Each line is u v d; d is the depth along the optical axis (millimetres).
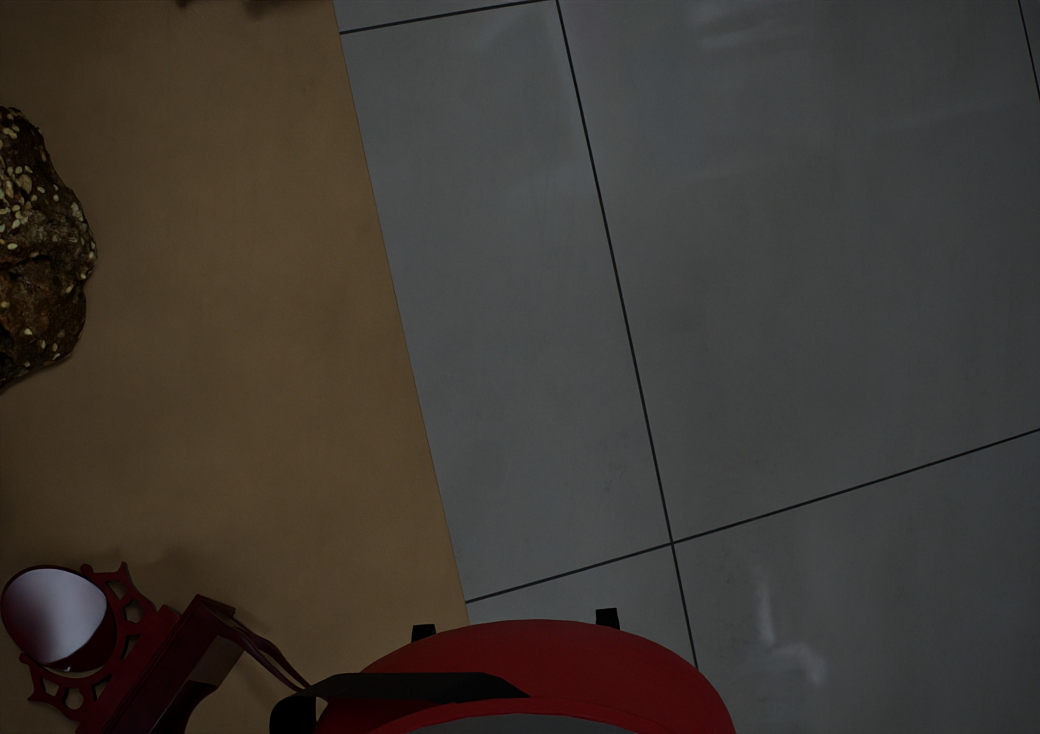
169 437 578
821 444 1560
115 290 570
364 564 603
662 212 1497
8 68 554
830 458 1564
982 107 1615
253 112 584
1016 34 1629
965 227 1611
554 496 1470
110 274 569
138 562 575
